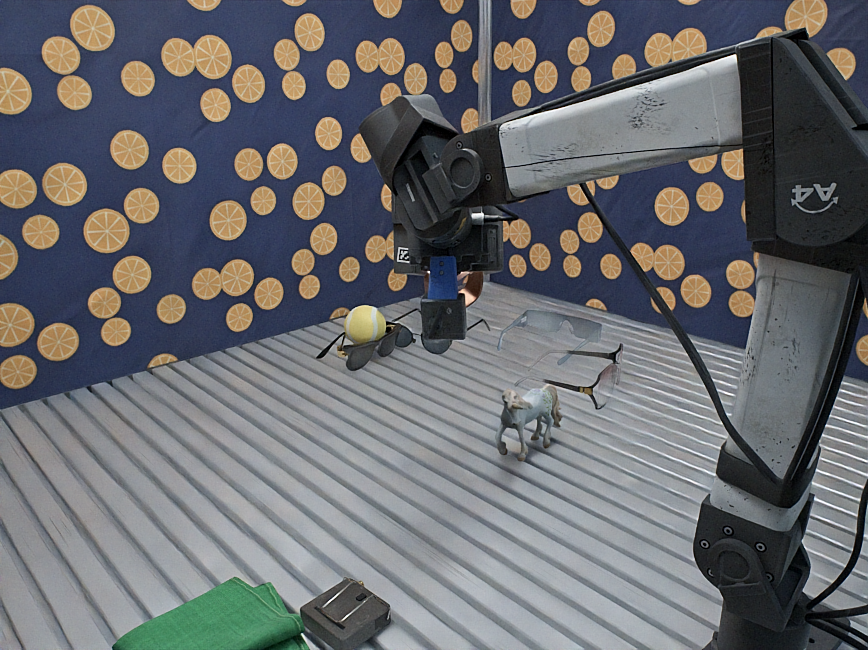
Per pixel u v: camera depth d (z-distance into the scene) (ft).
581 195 4.579
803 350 1.501
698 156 1.564
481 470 2.832
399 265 2.480
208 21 3.625
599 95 1.857
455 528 2.493
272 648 1.939
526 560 2.305
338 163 4.340
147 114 3.542
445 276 2.302
